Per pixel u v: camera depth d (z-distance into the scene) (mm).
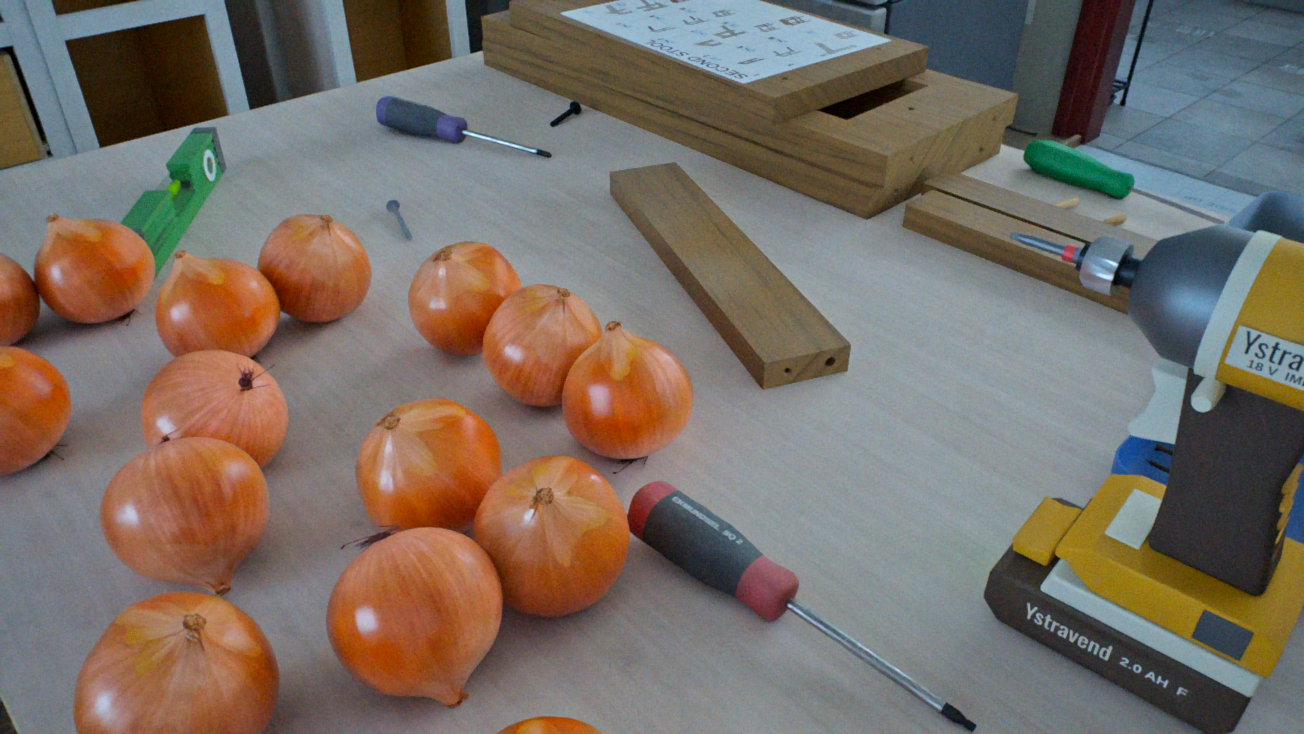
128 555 486
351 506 576
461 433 519
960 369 691
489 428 546
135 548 481
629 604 516
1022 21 2883
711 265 767
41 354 703
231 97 2291
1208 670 437
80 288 694
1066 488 590
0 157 2025
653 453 616
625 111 1065
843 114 1076
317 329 731
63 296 695
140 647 399
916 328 735
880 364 696
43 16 1966
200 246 837
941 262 818
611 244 842
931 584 528
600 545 478
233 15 2696
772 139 934
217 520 489
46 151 2225
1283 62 4114
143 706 390
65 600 517
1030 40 3373
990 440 627
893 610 513
